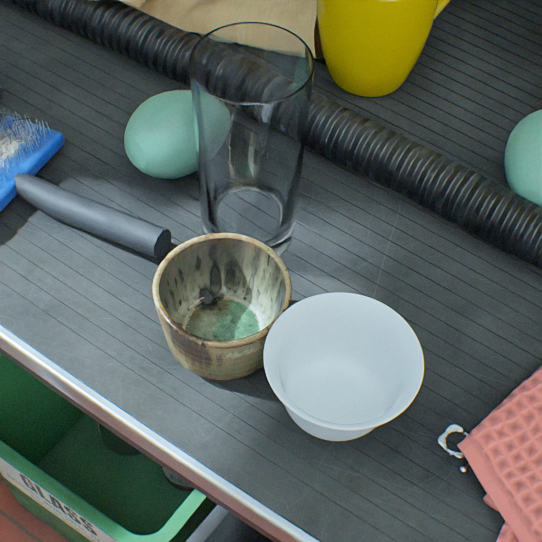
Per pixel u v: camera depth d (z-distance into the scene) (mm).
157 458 634
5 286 655
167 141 669
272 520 568
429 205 687
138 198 702
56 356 624
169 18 811
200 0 819
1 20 815
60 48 793
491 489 561
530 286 666
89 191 705
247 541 1219
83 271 663
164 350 630
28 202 697
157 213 695
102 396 611
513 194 667
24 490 1267
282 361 579
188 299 631
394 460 588
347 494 575
